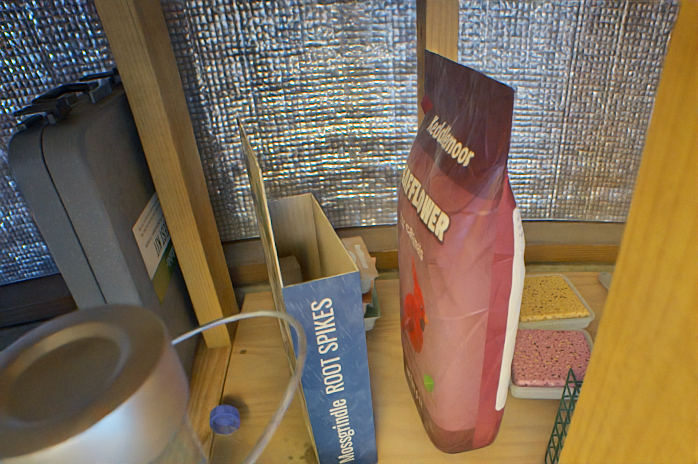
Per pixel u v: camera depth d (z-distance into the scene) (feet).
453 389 1.576
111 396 0.409
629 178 2.806
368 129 2.489
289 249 1.732
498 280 1.300
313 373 1.435
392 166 2.670
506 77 2.313
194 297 2.086
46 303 2.646
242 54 2.095
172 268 1.945
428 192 1.293
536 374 1.999
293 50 2.114
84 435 0.384
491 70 2.280
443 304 1.359
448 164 1.202
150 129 1.512
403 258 1.625
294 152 2.543
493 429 1.776
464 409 1.648
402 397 2.055
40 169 1.170
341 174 2.680
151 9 1.340
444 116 1.284
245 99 2.273
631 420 0.558
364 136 2.518
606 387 0.614
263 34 2.037
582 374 2.001
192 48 2.034
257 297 2.567
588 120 2.517
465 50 2.191
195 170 1.810
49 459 0.377
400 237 1.606
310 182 2.696
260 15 1.970
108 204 1.348
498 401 1.667
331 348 1.393
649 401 0.512
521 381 1.979
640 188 0.457
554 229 2.949
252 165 1.106
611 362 0.591
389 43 2.137
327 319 1.317
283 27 2.024
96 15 1.862
